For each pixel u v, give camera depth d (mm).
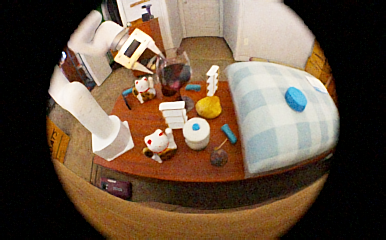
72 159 857
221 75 1391
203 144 294
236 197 661
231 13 1364
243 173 298
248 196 645
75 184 60
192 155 346
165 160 342
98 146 297
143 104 484
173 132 396
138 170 326
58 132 812
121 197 619
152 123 424
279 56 1387
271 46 1288
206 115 384
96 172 788
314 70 1076
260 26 1077
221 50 1834
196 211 456
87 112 218
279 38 1132
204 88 504
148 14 835
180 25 2137
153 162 340
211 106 374
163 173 319
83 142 997
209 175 307
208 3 1641
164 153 299
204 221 59
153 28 1019
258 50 1405
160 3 915
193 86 473
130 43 274
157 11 1024
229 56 1686
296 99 199
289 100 215
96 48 216
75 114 189
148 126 418
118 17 1192
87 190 64
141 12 999
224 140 364
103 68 1598
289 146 188
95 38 202
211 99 381
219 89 495
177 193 719
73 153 912
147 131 406
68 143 995
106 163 339
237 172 302
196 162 332
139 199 685
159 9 1002
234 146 349
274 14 840
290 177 644
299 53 1195
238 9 946
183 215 73
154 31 1059
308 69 1235
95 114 246
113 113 476
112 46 249
